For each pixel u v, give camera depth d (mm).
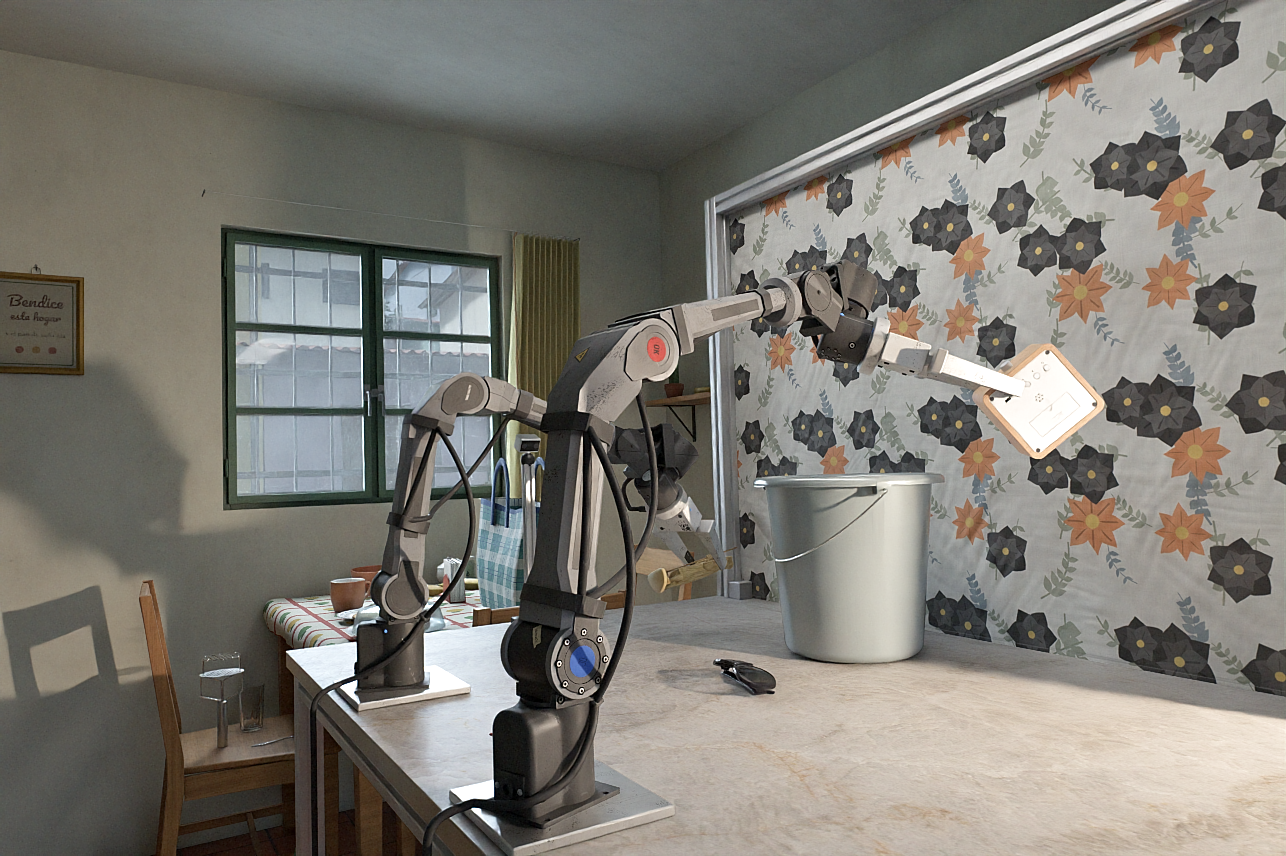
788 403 1776
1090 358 1224
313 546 2963
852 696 1076
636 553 801
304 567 2944
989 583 1367
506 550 2352
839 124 2873
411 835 2040
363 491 3087
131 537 2681
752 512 1878
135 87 2751
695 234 3572
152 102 2774
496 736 723
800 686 1131
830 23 2557
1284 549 1021
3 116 2564
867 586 1226
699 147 3529
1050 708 1001
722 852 656
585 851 665
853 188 1617
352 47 2617
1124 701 1021
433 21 2479
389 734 976
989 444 1366
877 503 1221
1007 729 930
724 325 889
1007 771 807
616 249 3671
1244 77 1056
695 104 3105
